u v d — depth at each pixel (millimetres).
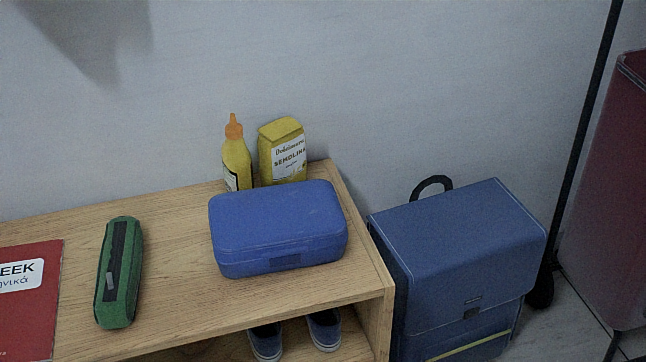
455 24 1221
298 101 1225
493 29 1252
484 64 1297
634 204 1224
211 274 1086
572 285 1665
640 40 1375
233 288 1064
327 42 1167
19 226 1172
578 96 1422
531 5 1243
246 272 1068
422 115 1331
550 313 1601
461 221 1309
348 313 1278
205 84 1149
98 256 1118
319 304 1042
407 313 1263
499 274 1305
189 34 1085
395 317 1323
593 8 1290
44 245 1131
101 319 979
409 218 1317
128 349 980
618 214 1274
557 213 1470
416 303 1254
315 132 1280
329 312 1258
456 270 1240
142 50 1078
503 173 1502
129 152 1188
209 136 1216
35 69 1047
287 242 1045
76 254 1121
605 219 1315
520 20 1257
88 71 1074
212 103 1176
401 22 1185
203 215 1189
